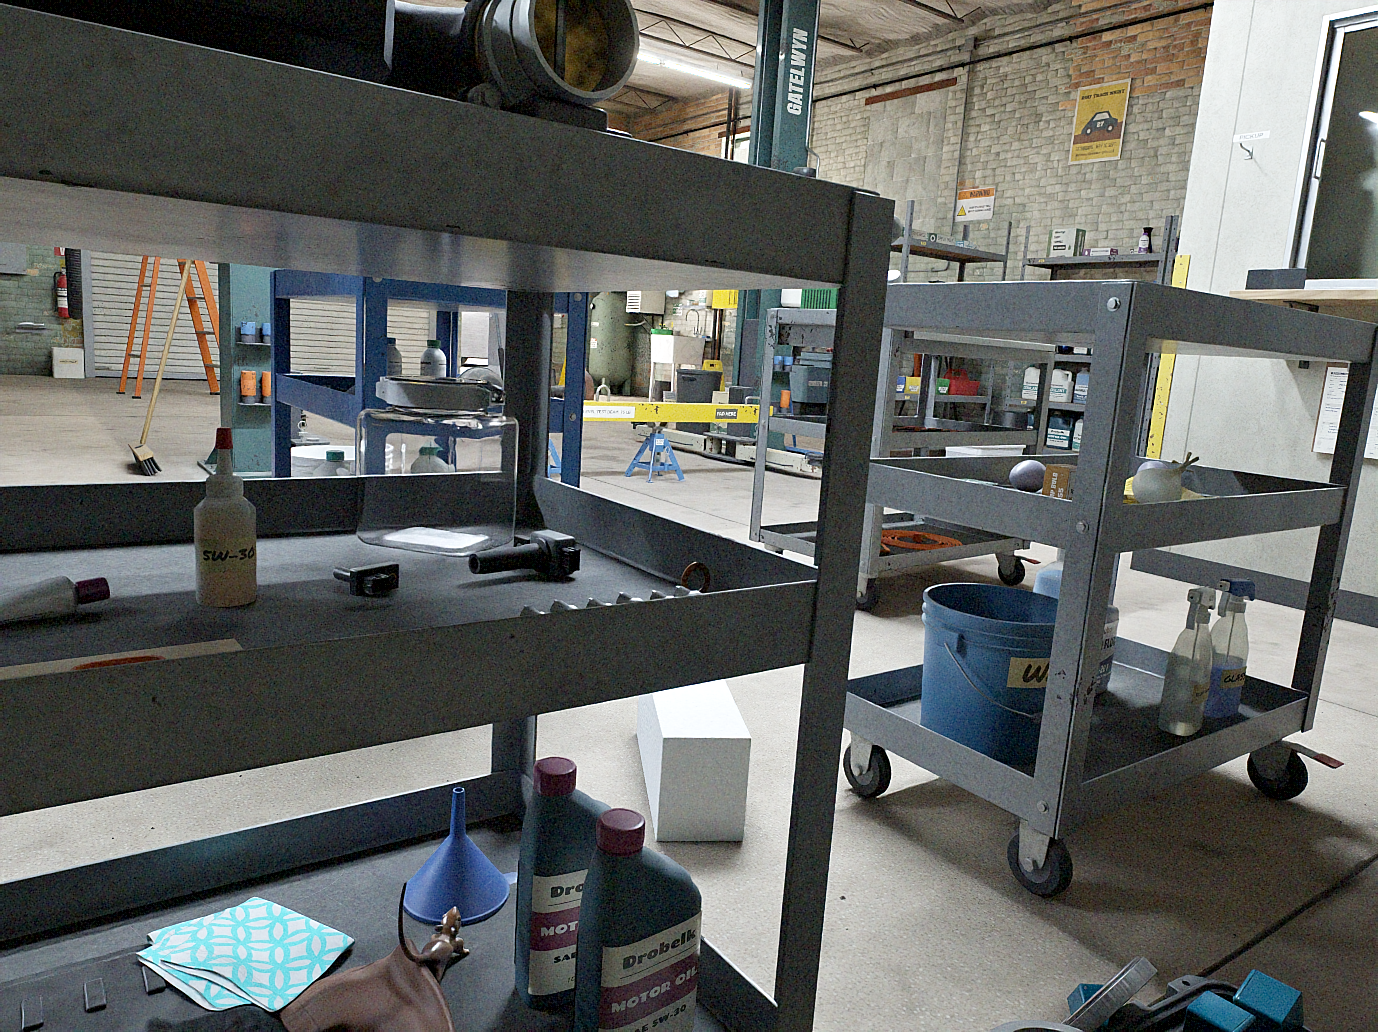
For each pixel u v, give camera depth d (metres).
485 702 0.550
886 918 1.270
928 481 1.407
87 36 0.387
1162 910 1.333
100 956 0.867
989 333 1.435
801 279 0.642
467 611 0.756
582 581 0.874
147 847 1.318
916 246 7.299
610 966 0.745
